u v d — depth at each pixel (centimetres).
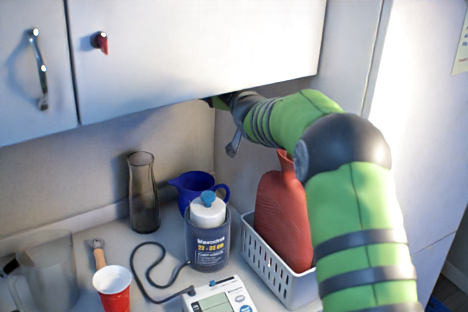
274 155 113.9
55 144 109.1
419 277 140.2
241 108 90.7
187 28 71.8
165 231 127.9
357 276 44.9
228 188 130.3
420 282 142.9
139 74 71.3
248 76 83.5
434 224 126.4
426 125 98.2
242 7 75.2
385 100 85.7
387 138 92.3
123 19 65.2
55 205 117.6
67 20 61.5
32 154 106.9
